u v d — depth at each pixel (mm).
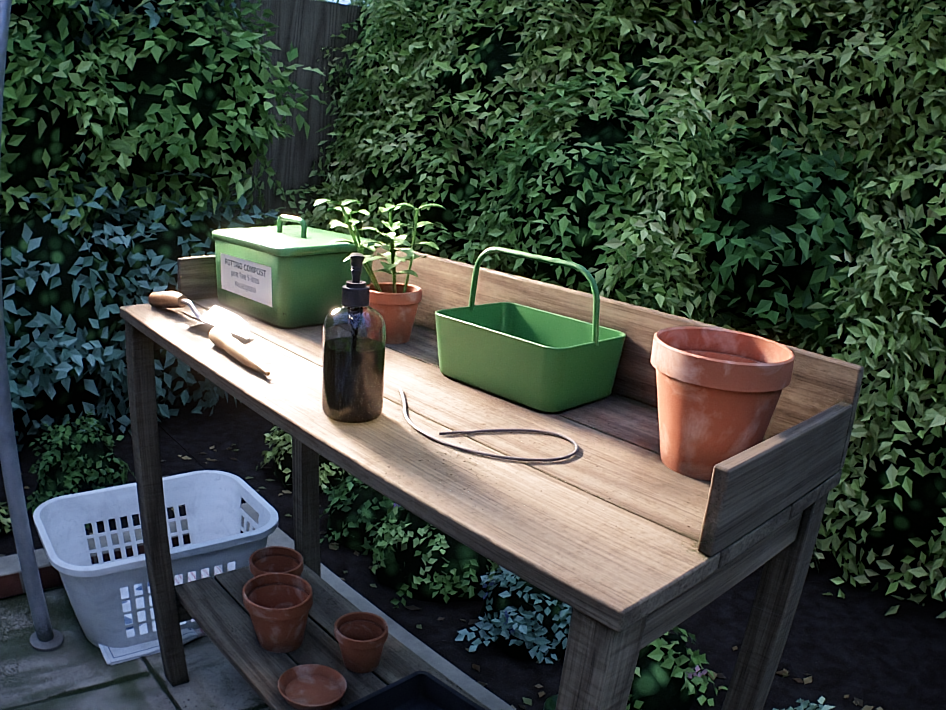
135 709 1405
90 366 2542
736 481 600
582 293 1051
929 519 1827
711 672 1496
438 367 1097
